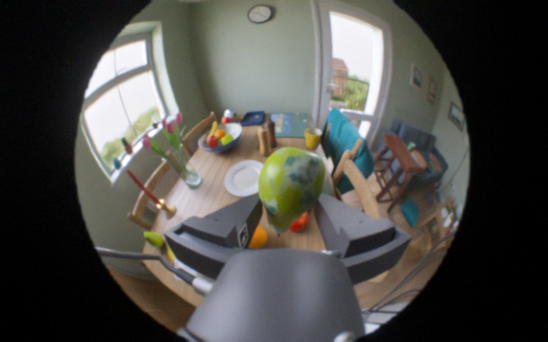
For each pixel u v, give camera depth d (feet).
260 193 0.359
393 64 1.877
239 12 1.729
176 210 1.323
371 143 4.597
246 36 2.481
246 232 0.242
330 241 0.201
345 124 2.108
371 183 3.972
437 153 2.079
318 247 0.950
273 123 1.926
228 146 2.009
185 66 2.664
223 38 2.472
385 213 2.845
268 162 0.350
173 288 0.446
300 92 3.780
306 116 3.207
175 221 1.187
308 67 3.109
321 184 0.311
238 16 1.859
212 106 4.429
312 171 0.293
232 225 0.191
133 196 1.408
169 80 2.231
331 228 0.211
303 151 0.325
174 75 2.352
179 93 2.827
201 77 3.512
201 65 3.153
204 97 4.136
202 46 2.585
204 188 1.635
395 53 1.468
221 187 1.639
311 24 1.962
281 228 0.371
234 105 4.370
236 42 2.631
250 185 1.611
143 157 1.837
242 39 2.559
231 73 3.466
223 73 3.457
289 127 2.737
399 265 1.124
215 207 1.393
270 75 3.475
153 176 1.437
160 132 2.377
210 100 4.236
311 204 0.316
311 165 0.297
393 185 2.114
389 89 2.665
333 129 2.635
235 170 1.816
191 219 0.189
